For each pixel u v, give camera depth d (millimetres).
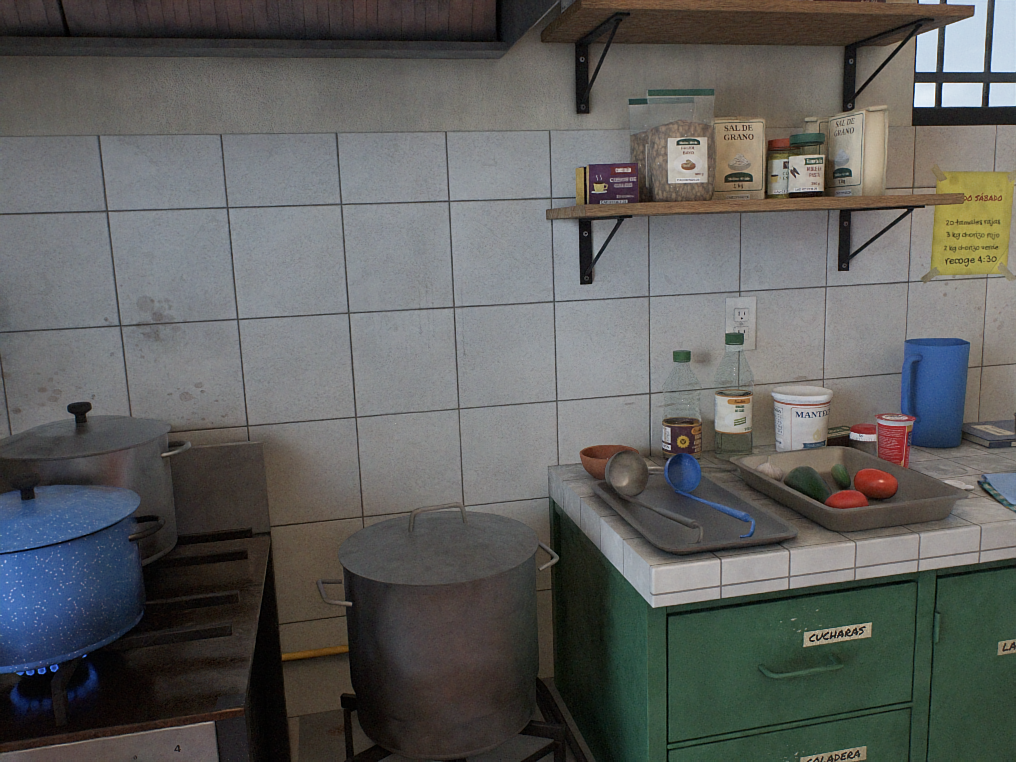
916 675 1363
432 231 1610
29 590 953
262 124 1516
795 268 1789
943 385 1733
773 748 1324
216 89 1490
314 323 1589
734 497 1445
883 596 1323
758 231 1757
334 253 1577
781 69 1714
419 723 1213
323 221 1563
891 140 1790
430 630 1181
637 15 1416
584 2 1356
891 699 1359
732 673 1284
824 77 1737
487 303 1656
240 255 1541
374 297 1606
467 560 1216
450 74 1573
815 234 1787
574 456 1748
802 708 1324
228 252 1536
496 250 1643
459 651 1191
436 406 1667
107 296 1503
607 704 1505
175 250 1515
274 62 1504
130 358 1528
